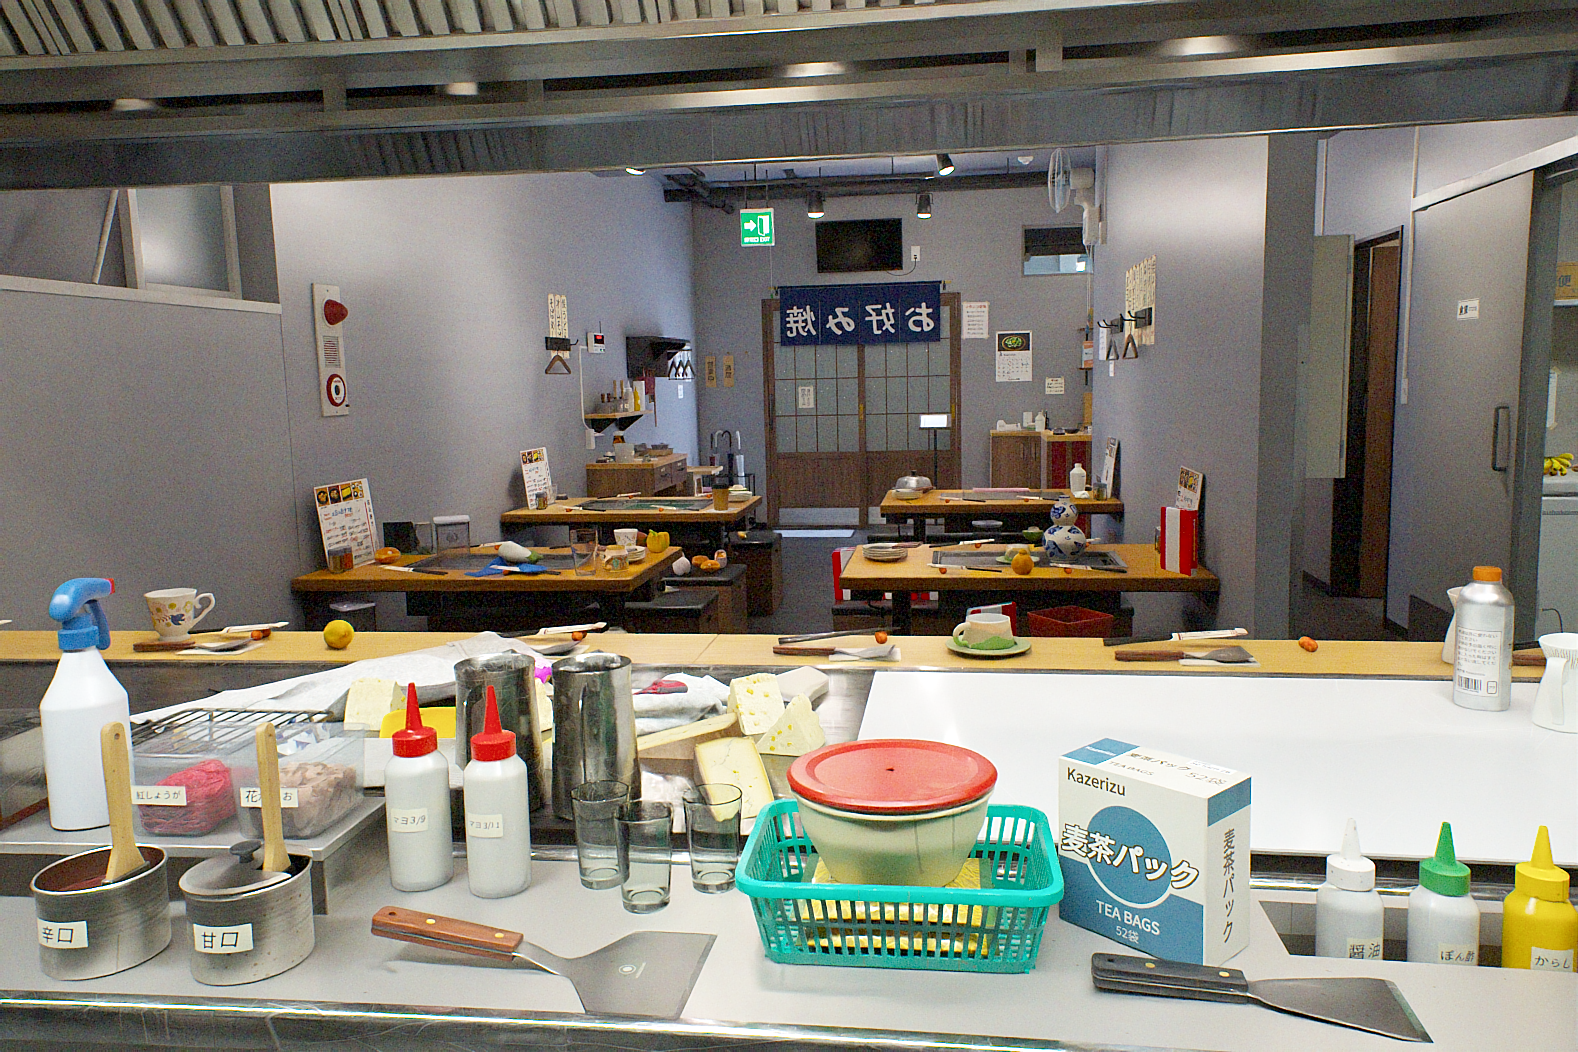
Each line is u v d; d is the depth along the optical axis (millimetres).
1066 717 1642
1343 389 3200
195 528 3487
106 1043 966
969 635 2008
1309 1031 864
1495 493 4627
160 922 1024
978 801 963
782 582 7599
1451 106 1768
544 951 985
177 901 1126
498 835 1099
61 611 1116
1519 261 4436
